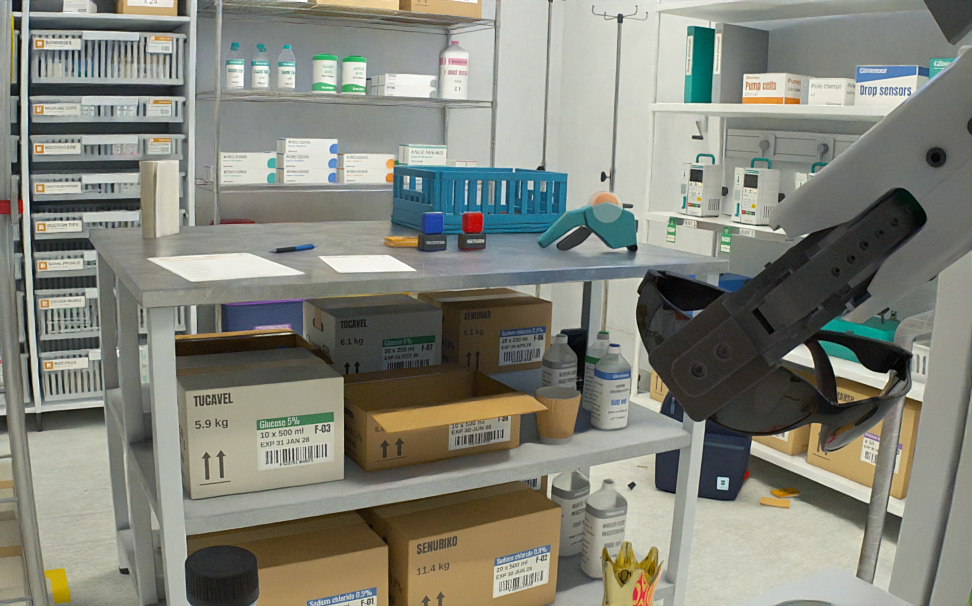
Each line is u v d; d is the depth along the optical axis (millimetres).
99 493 2825
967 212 242
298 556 1689
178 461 1461
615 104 3860
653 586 452
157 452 1442
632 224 2038
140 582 1895
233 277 1514
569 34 4701
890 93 2656
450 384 2043
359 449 1770
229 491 1596
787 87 3052
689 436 2050
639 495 3037
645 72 4188
